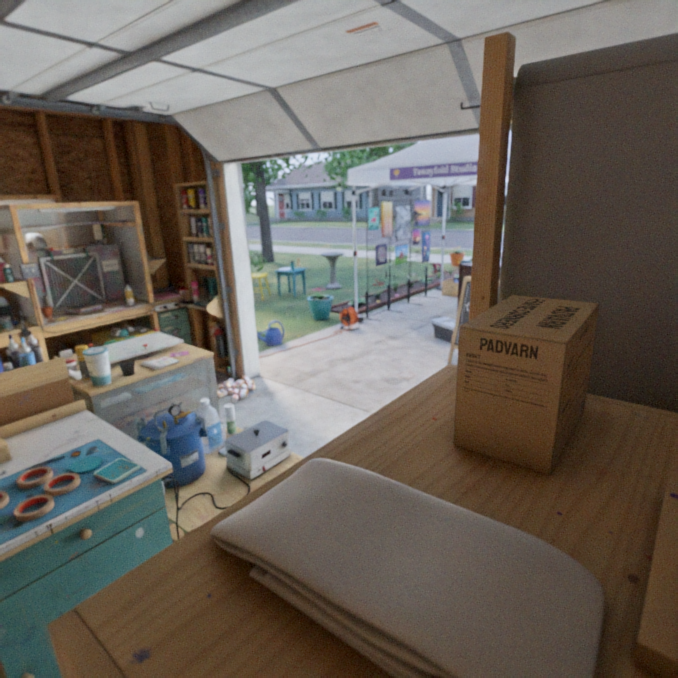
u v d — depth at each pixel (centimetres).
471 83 220.3
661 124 61.3
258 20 177.2
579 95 66.4
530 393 46.4
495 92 68.9
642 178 64.1
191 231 449.8
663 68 59.8
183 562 37.5
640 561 36.1
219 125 337.6
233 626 31.7
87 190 461.1
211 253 429.9
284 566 32.9
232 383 439.5
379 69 233.6
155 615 32.8
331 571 32.1
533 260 76.2
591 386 75.4
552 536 39.0
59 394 197.7
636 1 162.3
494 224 74.0
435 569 31.5
